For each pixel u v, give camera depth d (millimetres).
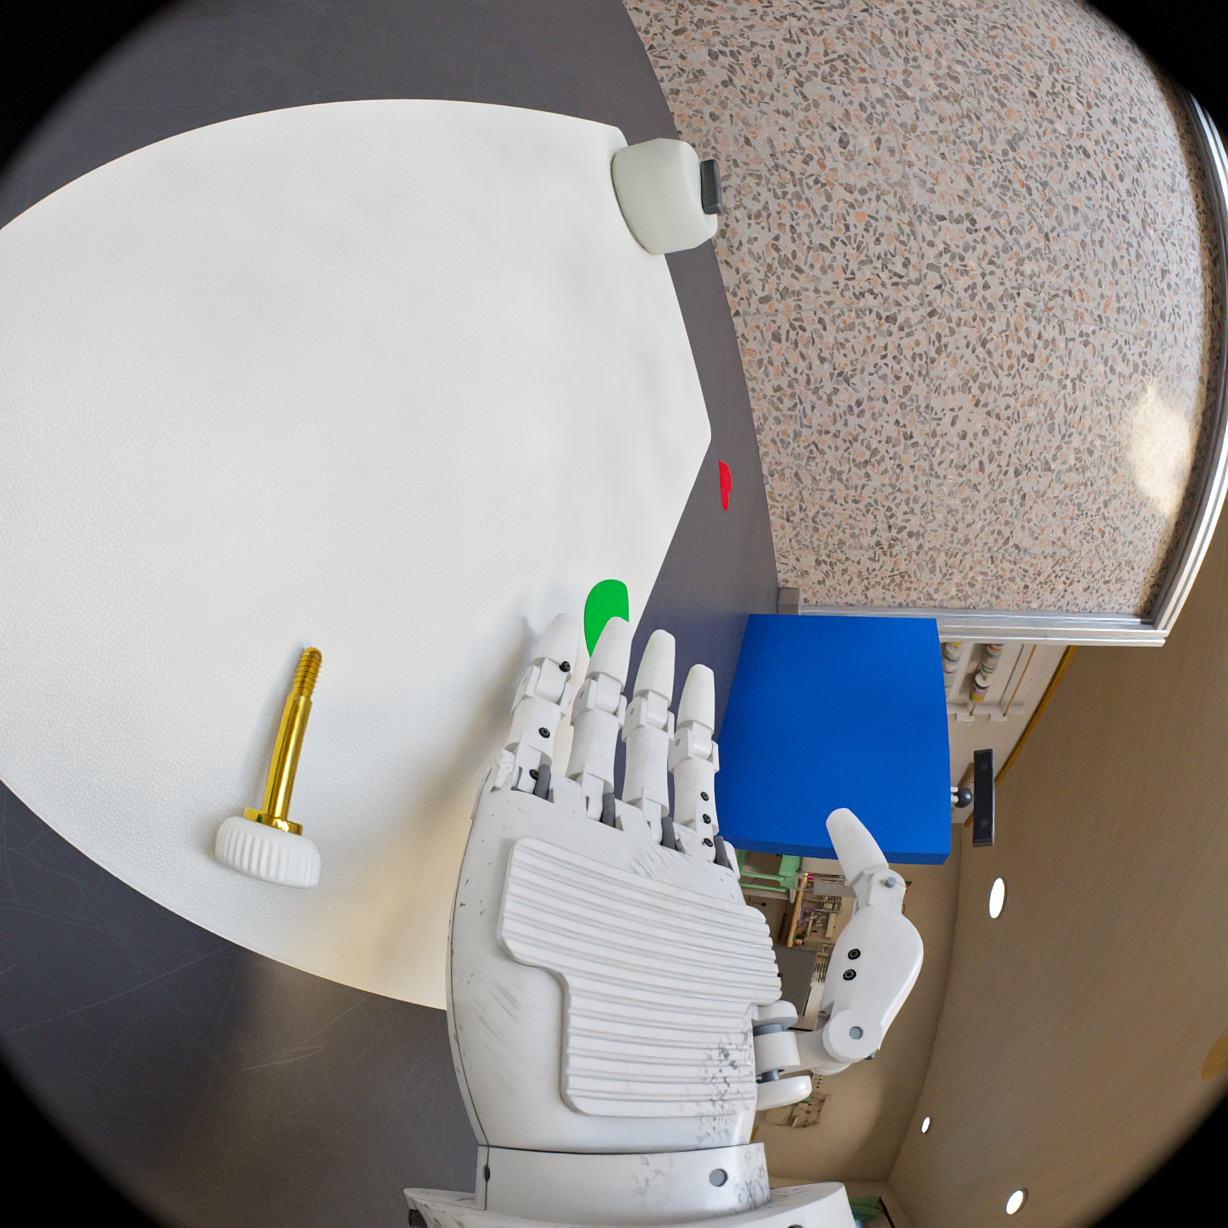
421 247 120
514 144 147
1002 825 3119
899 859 336
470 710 157
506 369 166
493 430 162
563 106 178
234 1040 64
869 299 446
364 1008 106
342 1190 64
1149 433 369
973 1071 1844
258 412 85
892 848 332
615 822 128
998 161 252
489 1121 51
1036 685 1403
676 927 97
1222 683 787
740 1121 61
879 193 348
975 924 3111
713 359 435
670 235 255
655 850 122
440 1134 116
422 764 137
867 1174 2053
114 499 57
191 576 75
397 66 83
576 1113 53
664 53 282
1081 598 591
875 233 385
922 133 271
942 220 340
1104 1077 577
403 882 126
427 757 139
